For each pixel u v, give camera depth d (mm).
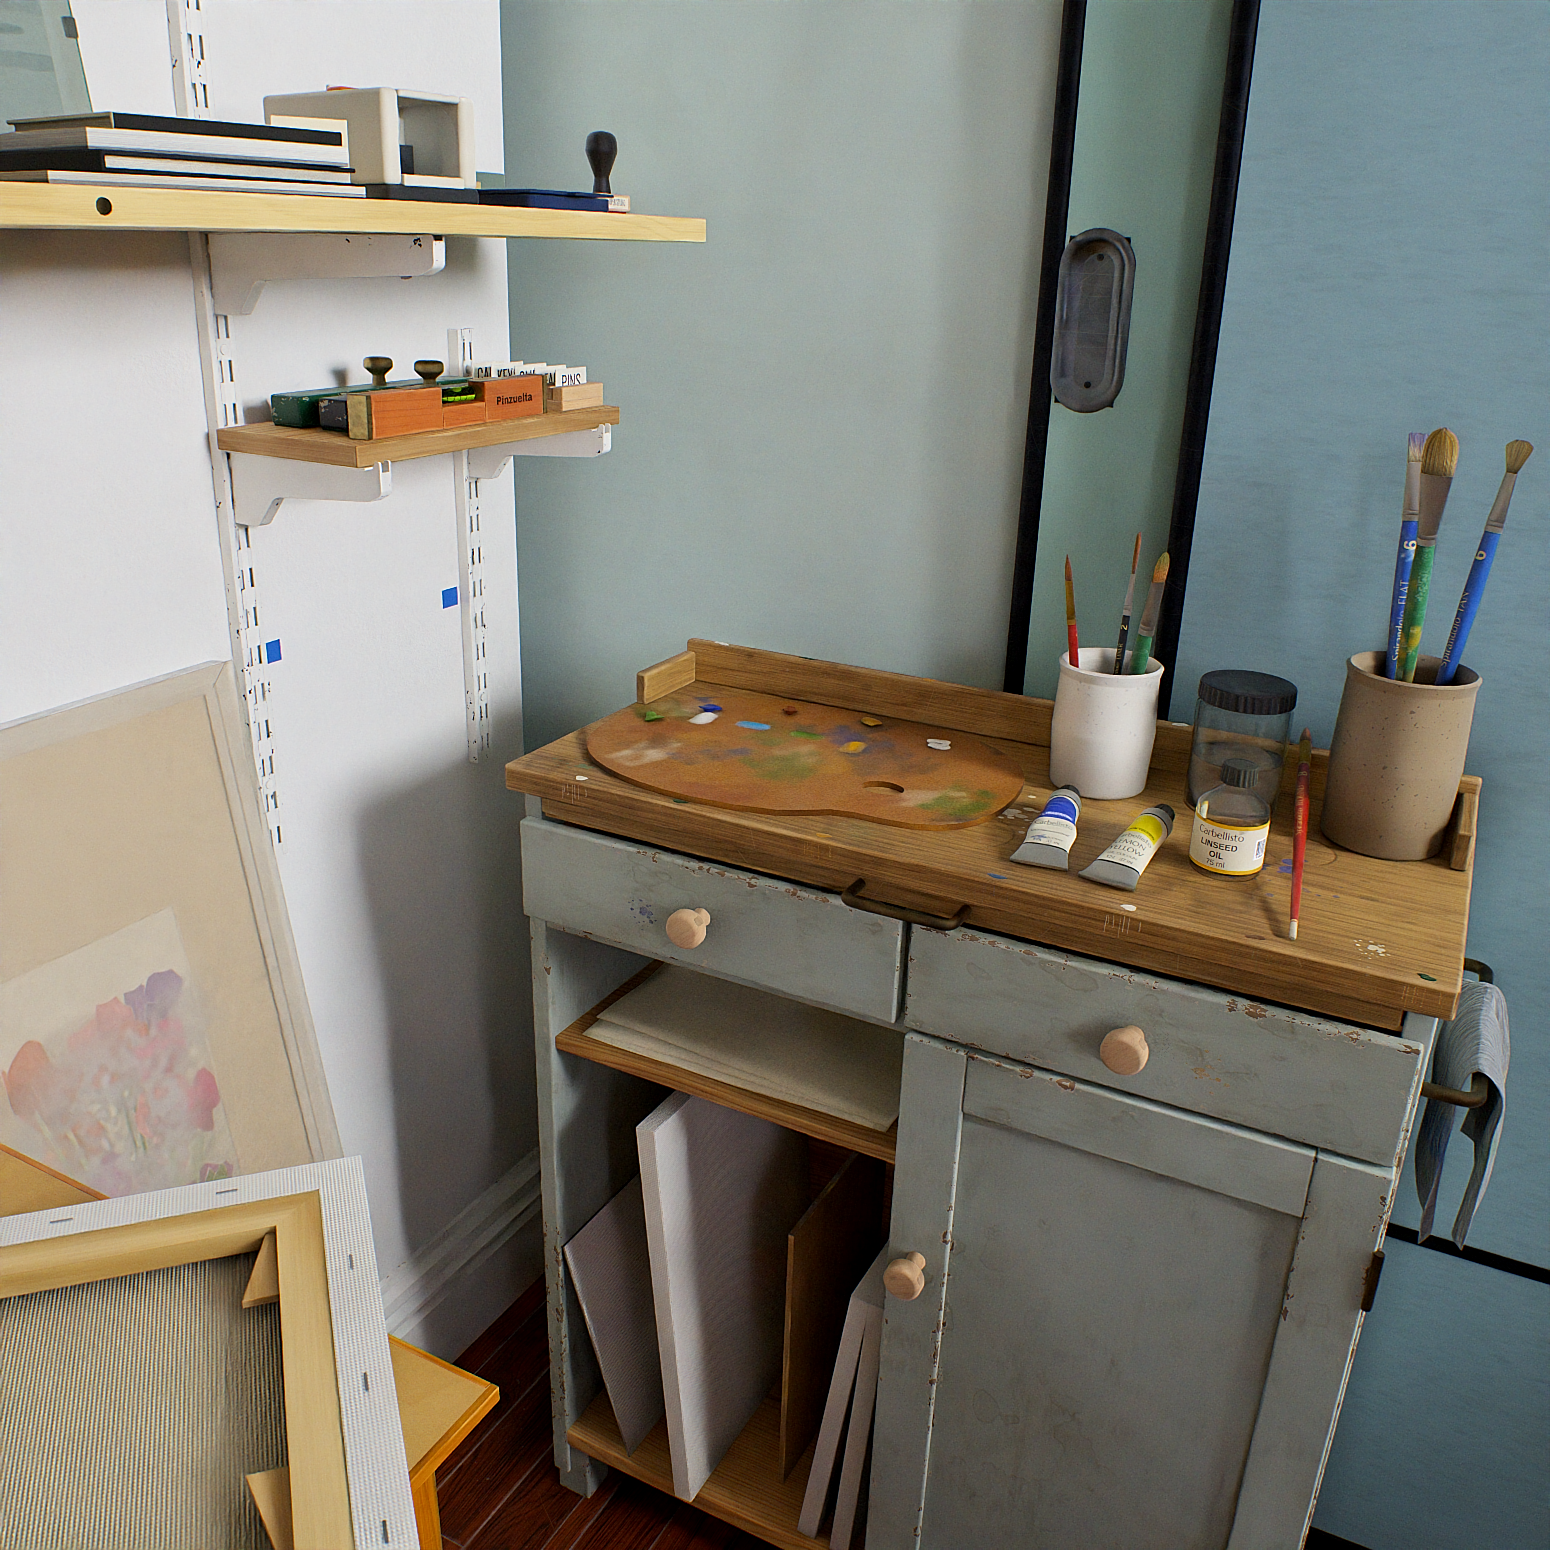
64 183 641
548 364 1385
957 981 946
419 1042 1401
